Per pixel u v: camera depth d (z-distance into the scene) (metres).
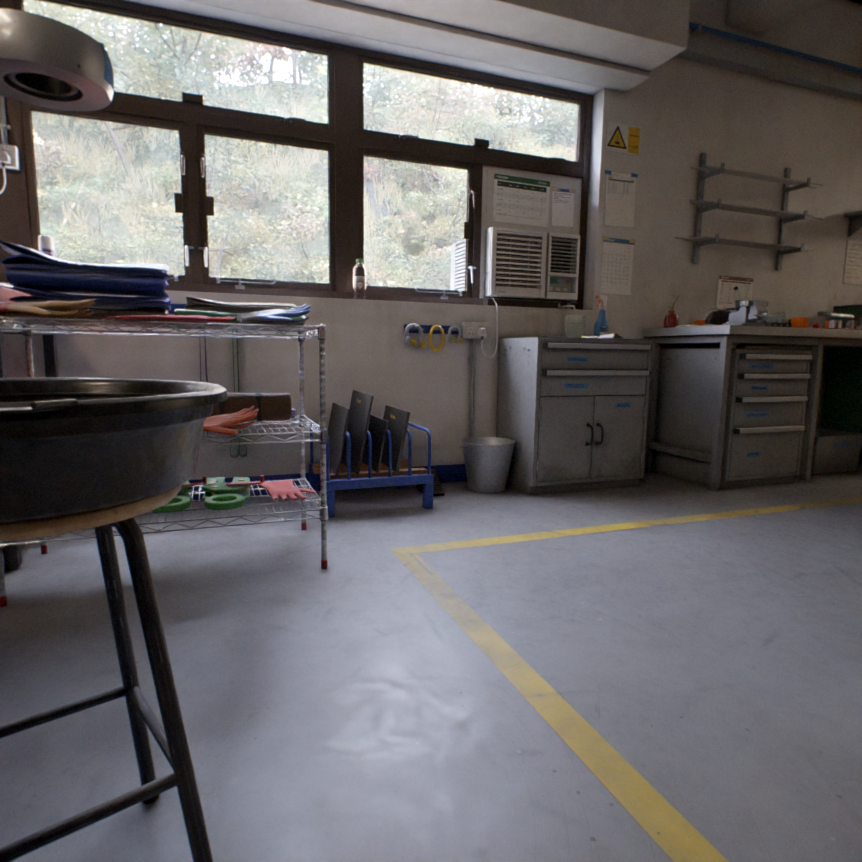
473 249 3.244
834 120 3.931
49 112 2.505
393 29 2.723
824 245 4.049
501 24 2.722
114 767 1.011
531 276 3.375
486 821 0.907
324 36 2.792
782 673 1.343
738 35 3.496
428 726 1.135
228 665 1.343
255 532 2.320
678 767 1.032
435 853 0.848
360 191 2.998
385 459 2.840
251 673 1.311
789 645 1.474
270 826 0.891
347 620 1.575
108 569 0.814
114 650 1.401
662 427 3.575
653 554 2.132
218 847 0.852
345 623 1.558
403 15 2.658
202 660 1.362
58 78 0.707
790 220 3.811
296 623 1.554
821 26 3.785
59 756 1.037
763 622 1.600
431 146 3.084
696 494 3.064
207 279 2.798
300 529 2.367
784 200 3.841
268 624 1.546
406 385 3.103
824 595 1.787
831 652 1.442
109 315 1.801
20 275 1.696
